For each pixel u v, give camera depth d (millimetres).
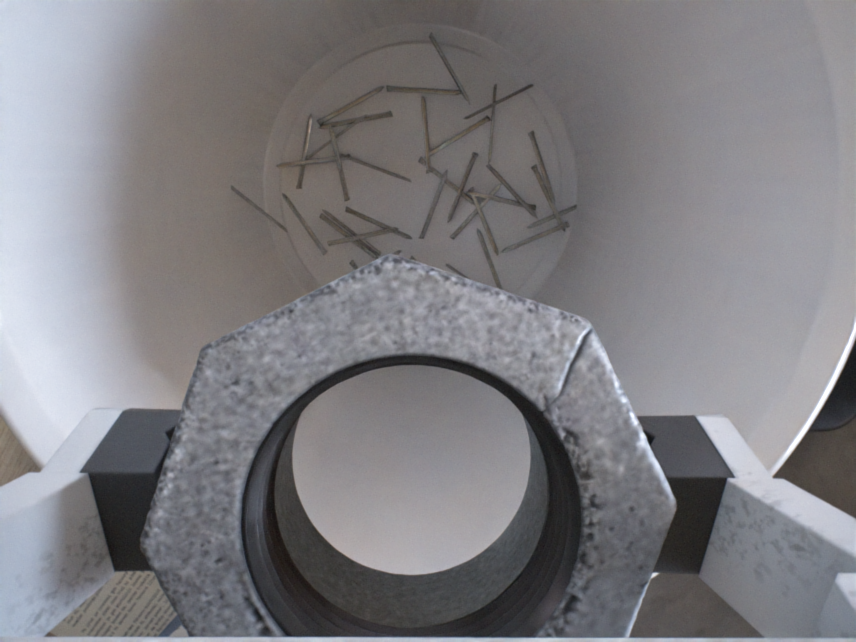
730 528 87
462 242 449
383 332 78
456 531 263
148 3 233
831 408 1410
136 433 92
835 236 193
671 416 99
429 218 442
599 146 384
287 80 405
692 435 95
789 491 84
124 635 532
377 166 436
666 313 290
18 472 495
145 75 259
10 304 203
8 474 496
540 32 355
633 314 319
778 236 221
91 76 227
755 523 84
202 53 291
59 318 224
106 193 256
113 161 258
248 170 409
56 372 216
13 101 196
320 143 432
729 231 251
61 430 208
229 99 345
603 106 354
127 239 272
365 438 331
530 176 438
